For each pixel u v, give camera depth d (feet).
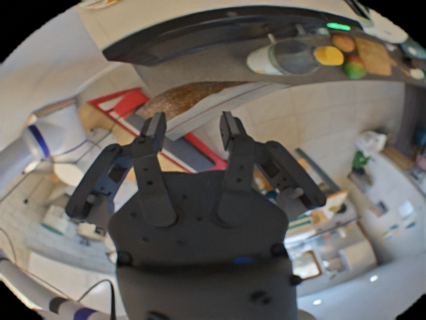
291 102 4.124
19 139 0.560
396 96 3.312
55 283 0.985
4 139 0.989
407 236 3.136
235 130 0.326
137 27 0.263
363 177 6.823
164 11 0.209
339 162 6.684
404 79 0.786
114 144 0.263
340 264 6.369
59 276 1.271
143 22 0.245
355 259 5.562
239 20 0.323
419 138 4.711
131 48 0.363
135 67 0.961
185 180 0.236
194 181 0.237
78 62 1.178
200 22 0.303
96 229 3.165
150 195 0.191
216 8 0.232
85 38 0.586
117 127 1.854
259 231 0.197
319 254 7.700
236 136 0.309
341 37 0.563
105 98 1.827
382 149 5.401
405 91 2.853
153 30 0.304
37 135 0.708
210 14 0.264
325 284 5.620
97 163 0.231
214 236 0.188
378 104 3.909
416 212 2.858
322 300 3.516
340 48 0.743
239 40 0.794
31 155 0.715
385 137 4.450
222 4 0.203
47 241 2.072
